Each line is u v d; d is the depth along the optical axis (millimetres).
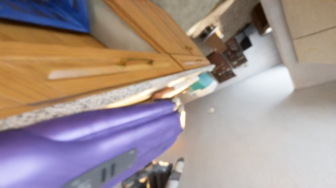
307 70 1329
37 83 124
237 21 2001
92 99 144
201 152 1482
